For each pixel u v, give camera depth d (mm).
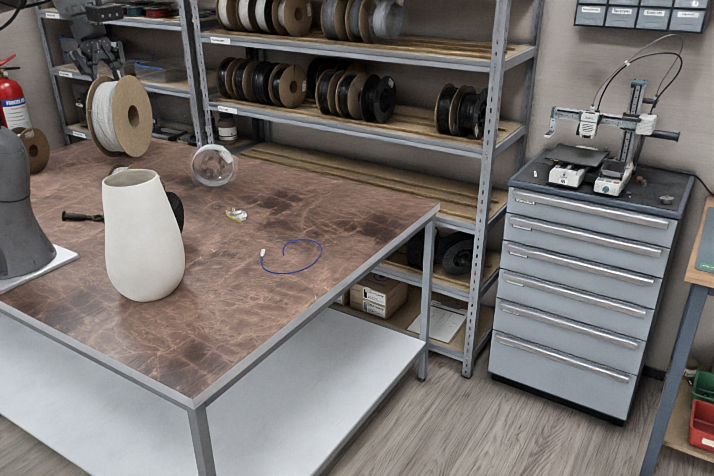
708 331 2487
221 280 1798
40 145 2633
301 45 2491
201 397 1359
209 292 1737
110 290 1751
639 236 2047
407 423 2459
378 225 2132
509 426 2440
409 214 2214
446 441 2370
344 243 2009
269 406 2229
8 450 2345
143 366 1439
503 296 2436
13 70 3385
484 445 2350
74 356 2505
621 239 2084
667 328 2576
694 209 2334
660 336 2607
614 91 2324
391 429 2430
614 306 2167
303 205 2296
